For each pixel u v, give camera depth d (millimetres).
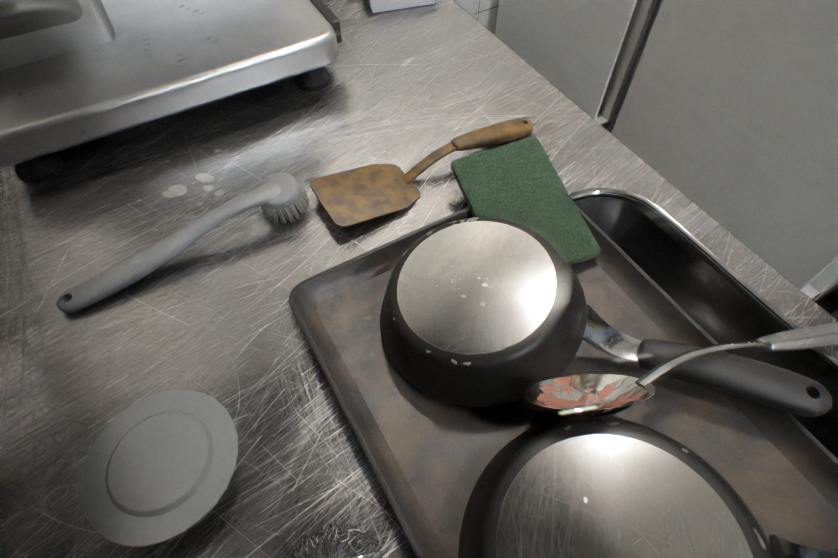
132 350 462
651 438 347
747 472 398
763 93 1278
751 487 392
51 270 513
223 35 617
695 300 552
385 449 408
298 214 552
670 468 334
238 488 395
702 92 1416
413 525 370
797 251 1369
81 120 544
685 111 1486
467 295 420
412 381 428
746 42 1264
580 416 358
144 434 386
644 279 482
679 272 556
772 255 1436
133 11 648
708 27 1329
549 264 422
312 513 385
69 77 571
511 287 416
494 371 389
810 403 394
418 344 405
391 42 734
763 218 1413
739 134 1374
